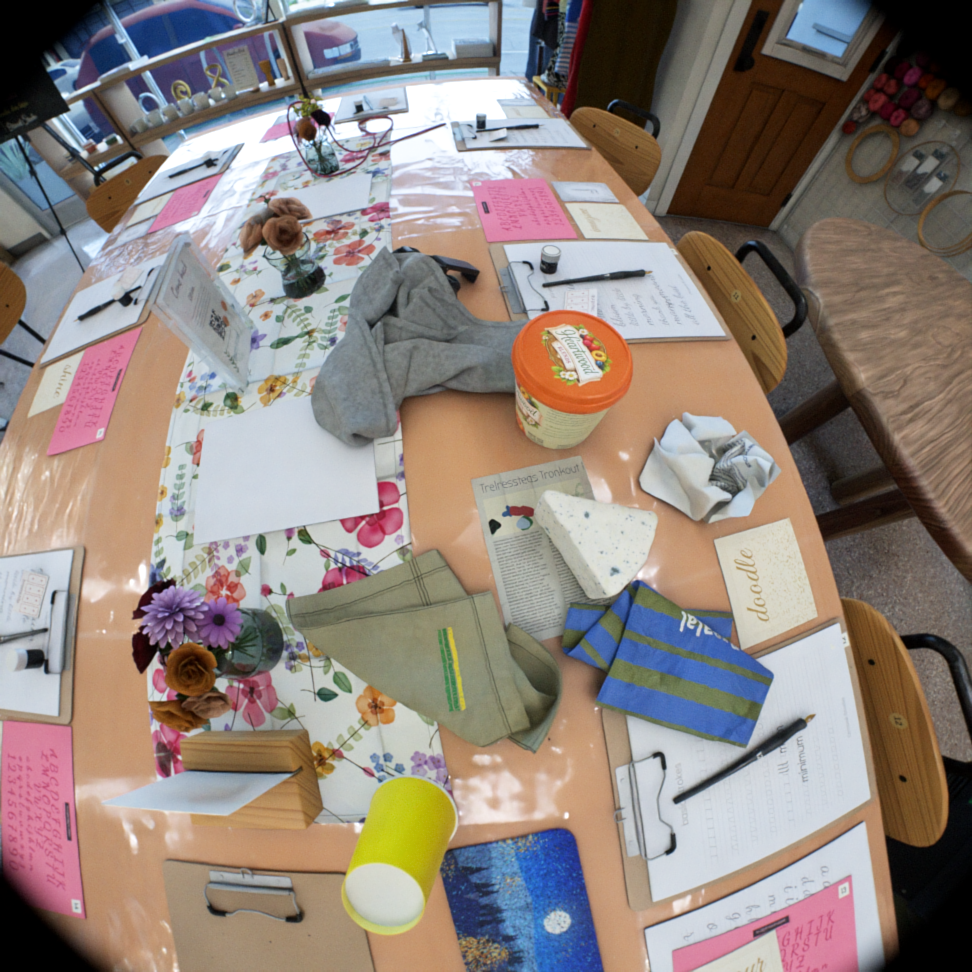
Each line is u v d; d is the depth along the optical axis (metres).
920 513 0.407
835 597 0.328
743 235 1.764
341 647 0.300
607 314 0.452
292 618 0.307
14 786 0.228
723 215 1.754
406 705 0.288
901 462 0.416
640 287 0.474
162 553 0.343
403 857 0.176
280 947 0.203
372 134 0.695
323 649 0.298
